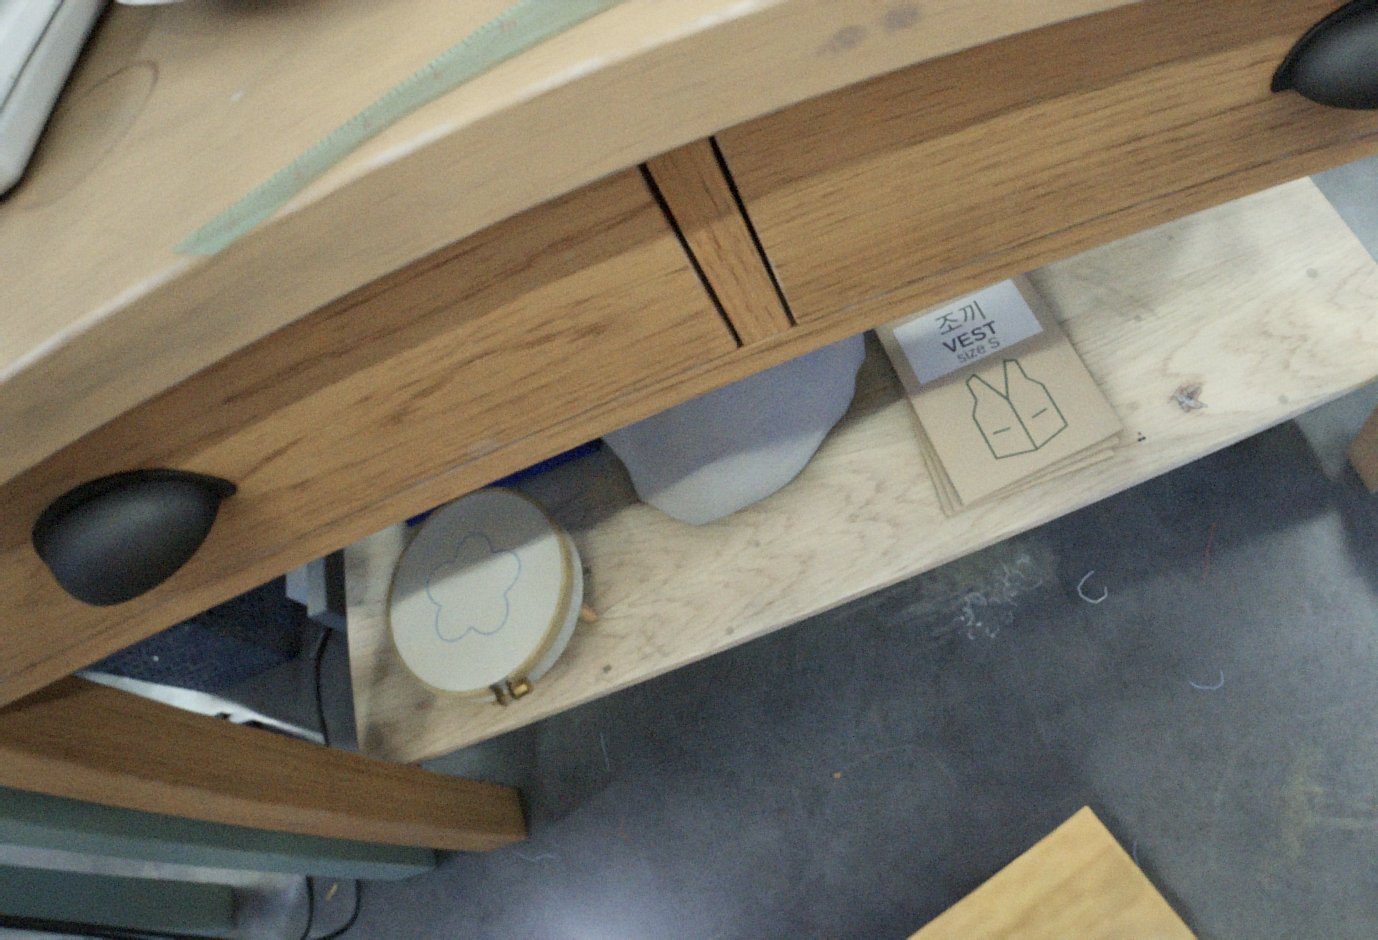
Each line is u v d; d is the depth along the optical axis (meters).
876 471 0.786
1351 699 0.864
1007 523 0.759
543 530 0.682
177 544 0.230
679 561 0.751
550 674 0.702
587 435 0.326
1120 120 0.301
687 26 0.176
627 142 0.193
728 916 0.780
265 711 0.872
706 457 0.670
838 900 0.788
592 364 0.292
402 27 0.188
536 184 0.190
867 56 0.203
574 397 0.301
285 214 0.160
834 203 0.280
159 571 0.229
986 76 0.260
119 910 0.597
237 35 0.200
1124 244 0.897
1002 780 0.842
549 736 0.867
